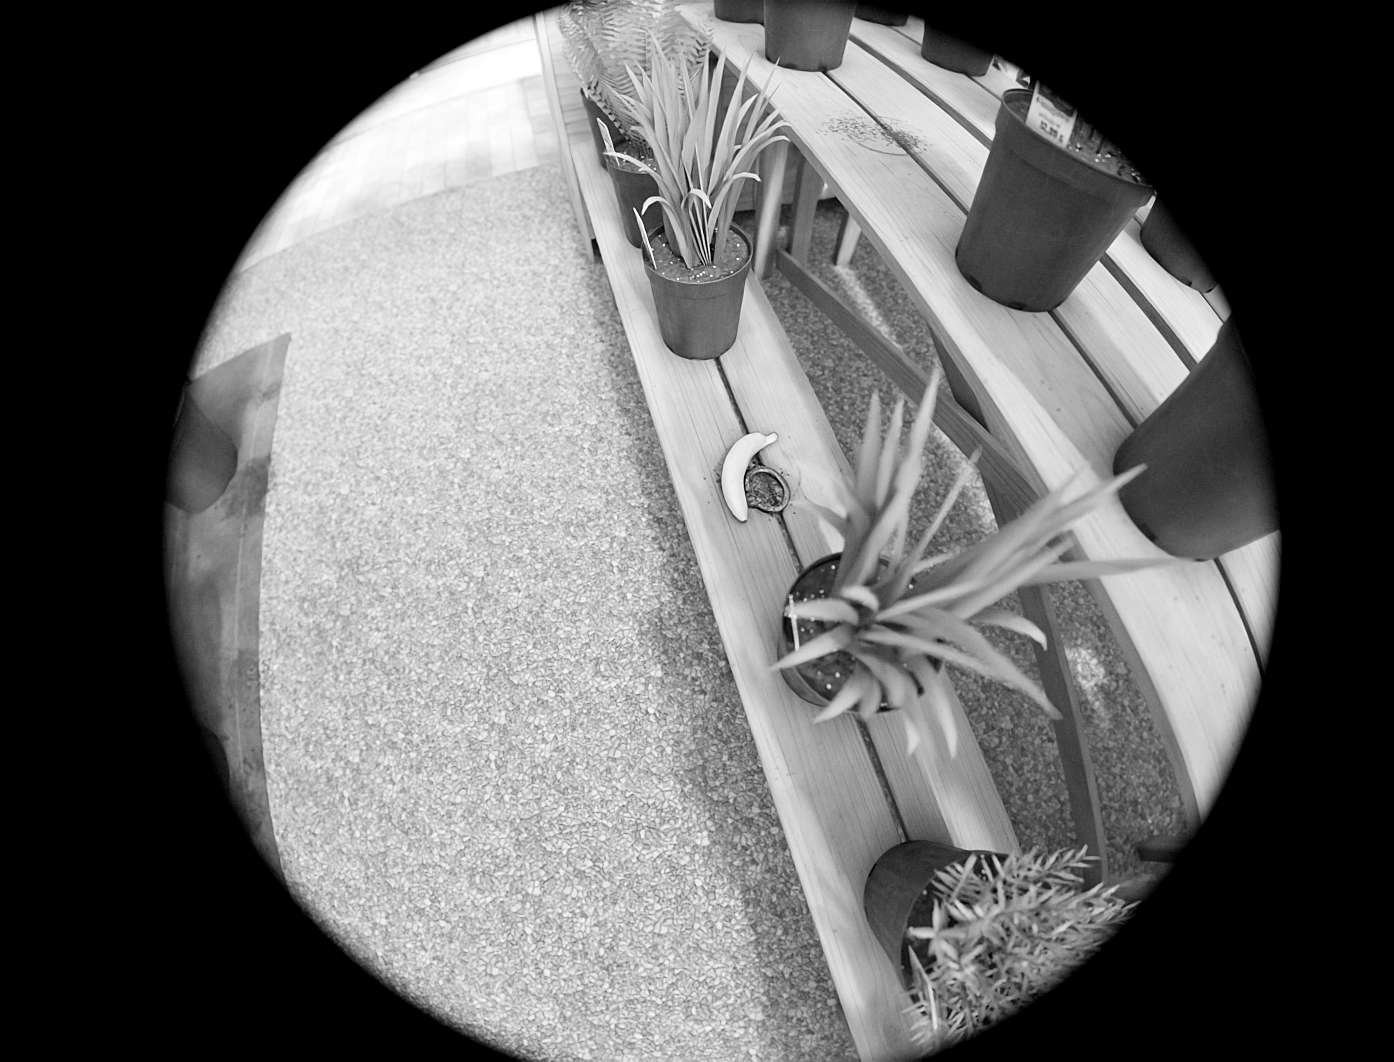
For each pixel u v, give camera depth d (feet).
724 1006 2.650
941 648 0.809
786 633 1.590
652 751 3.256
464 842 2.994
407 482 4.037
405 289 4.990
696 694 3.405
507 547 3.816
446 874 2.909
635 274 2.958
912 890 1.307
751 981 2.713
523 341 4.658
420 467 4.095
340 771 3.129
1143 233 1.748
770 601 2.156
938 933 1.032
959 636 0.945
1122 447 1.288
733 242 2.335
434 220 5.490
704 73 1.533
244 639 3.457
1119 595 1.156
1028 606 2.820
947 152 1.946
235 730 3.171
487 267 5.104
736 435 2.496
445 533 3.856
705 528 2.290
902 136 1.981
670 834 3.056
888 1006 1.547
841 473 2.416
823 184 5.003
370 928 2.722
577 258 5.145
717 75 1.606
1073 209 1.161
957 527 3.933
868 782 1.873
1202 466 0.975
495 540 3.838
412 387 4.440
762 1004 2.656
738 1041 2.558
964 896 1.288
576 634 3.557
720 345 2.613
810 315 4.827
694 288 2.181
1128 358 1.480
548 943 2.774
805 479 2.400
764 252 4.697
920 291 1.572
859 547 1.249
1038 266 1.367
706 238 2.133
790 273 4.560
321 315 4.870
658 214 2.781
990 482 2.732
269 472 4.075
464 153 6.123
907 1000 1.554
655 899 2.900
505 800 3.110
